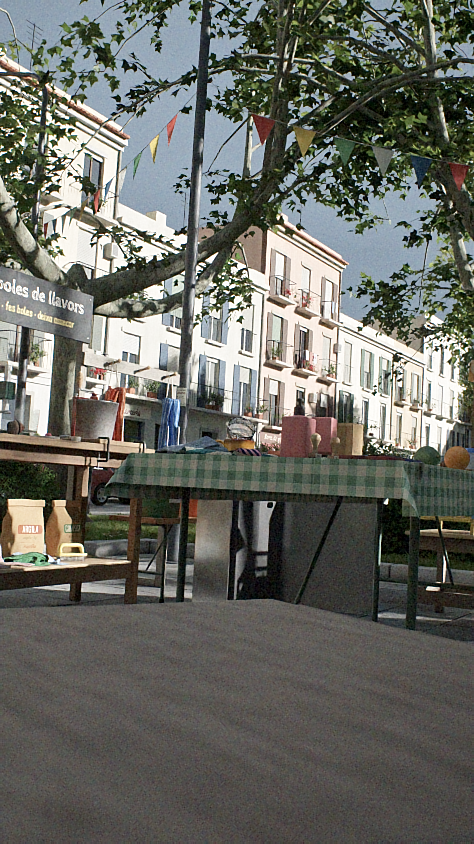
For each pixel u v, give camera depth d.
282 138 9.630
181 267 9.493
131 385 30.833
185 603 0.376
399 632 0.327
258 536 4.213
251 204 9.472
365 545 4.307
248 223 9.583
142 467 2.270
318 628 0.327
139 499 4.055
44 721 0.182
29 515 3.820
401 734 0.186
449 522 6.574
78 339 4.285
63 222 9.847
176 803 0.139
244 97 10.908
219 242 9.514
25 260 8.586
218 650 0.273
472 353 31.973
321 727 0.189
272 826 0.131
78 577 3.693
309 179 11.401
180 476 2.194
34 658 0.244
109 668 0.238
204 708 0.200
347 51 9.800
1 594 4.273
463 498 2.276
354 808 0.141
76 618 0.319
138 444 3.946
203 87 6.774
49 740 0.169
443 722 0.198
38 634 0.282
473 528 3.969
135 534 4.029
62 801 0.137
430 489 2.037
